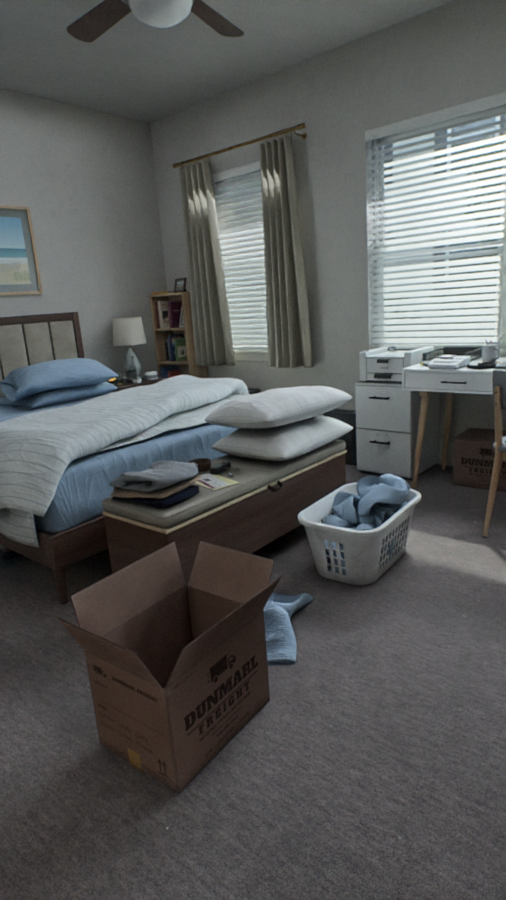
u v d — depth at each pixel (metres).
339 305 4.146
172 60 3.717
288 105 4.030
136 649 1.675
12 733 1.673
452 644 1.937
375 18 3.351
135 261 4.984
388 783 1.409
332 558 2.389
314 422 2.761
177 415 3.019
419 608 2.170
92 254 4.656
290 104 4.018
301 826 1.311
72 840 1.319
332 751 1.520
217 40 3.482
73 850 1.294
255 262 4.563
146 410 2.725
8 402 3.997
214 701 1.499
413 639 1.981
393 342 3.948
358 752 1.510
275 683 1.806
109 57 3.605
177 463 2.267
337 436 2.810
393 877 1.182
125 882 1.213
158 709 1.377
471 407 3.693
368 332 4.046
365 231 3.880
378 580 2.404
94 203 4.617
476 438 3.365
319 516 2.583
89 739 1.627
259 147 4.051
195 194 4.570
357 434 3.772
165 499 2.110
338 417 4.010
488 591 2.254
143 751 1.463
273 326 4.424
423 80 3.411
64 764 1.543
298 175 4.111
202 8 2.507
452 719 1.601
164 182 4.986
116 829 1.338
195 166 4.531
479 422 3.683
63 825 1.359
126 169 4.808
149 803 1.402
